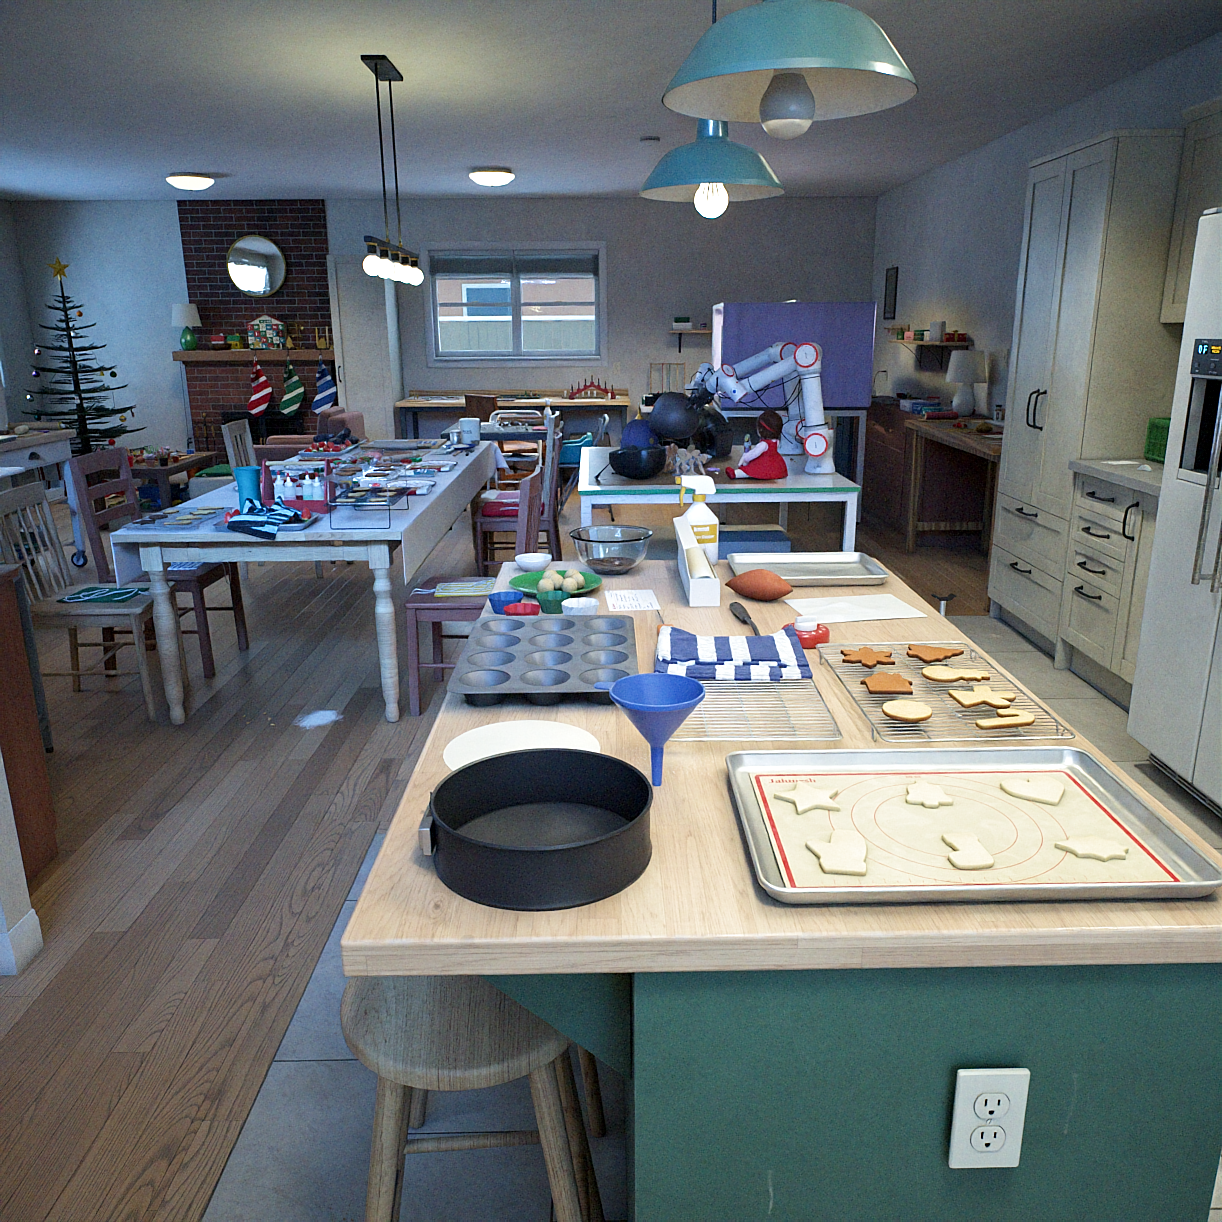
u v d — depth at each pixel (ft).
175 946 8.052
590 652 5.349
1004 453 16.039
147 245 30.656
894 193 28.818
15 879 7.738
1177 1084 3.266
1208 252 9.572
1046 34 13.610
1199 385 9.887
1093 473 12.897
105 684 14.014
